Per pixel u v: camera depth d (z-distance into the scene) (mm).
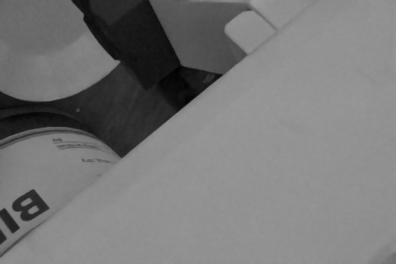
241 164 129
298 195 124
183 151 132
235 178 128
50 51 597
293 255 120
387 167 122
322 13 137
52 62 600
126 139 695
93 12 164
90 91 645
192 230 126
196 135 133
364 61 130
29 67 590
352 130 126
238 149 130
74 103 643
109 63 611
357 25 133
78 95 641
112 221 131
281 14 149
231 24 151
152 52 170
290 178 125
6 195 553
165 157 133
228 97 135
